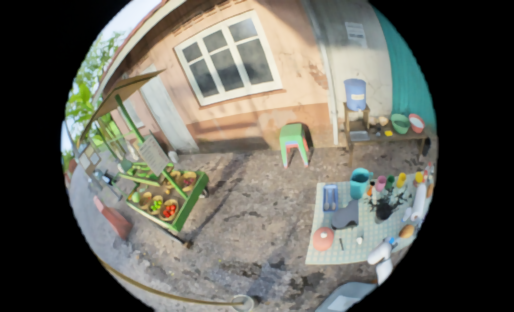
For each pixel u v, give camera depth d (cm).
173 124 325.4
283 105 219.8
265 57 190.1
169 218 138.8
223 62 210.4
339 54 148.0
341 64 155.3
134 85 119.8
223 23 167.3
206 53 205.0
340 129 212.1
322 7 114.2
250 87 224.5
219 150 320.8
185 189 169.8
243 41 181.5
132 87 122.9
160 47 203.5
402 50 95.7
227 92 240.6
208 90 249.0
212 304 61.8
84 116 340.2
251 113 244.0
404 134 134.8
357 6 89.3
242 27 168.7
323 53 149.7
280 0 124.4
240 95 236.5
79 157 211.4
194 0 140.3
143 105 306.9
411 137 125.1
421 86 105.5
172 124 328.0
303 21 136.3
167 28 177.5
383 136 150.5
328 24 127.7
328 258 69.6
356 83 141.6
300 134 200.5
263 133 261.7
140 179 147.2
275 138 260.8
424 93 107.2
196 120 287.8
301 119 224.3
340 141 224.4
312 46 154.4
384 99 156.0
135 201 178.9
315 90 190.3
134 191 196.5
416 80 108.7
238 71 214.3
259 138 270.8
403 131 132.7
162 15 119.8
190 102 264.5
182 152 383.3
